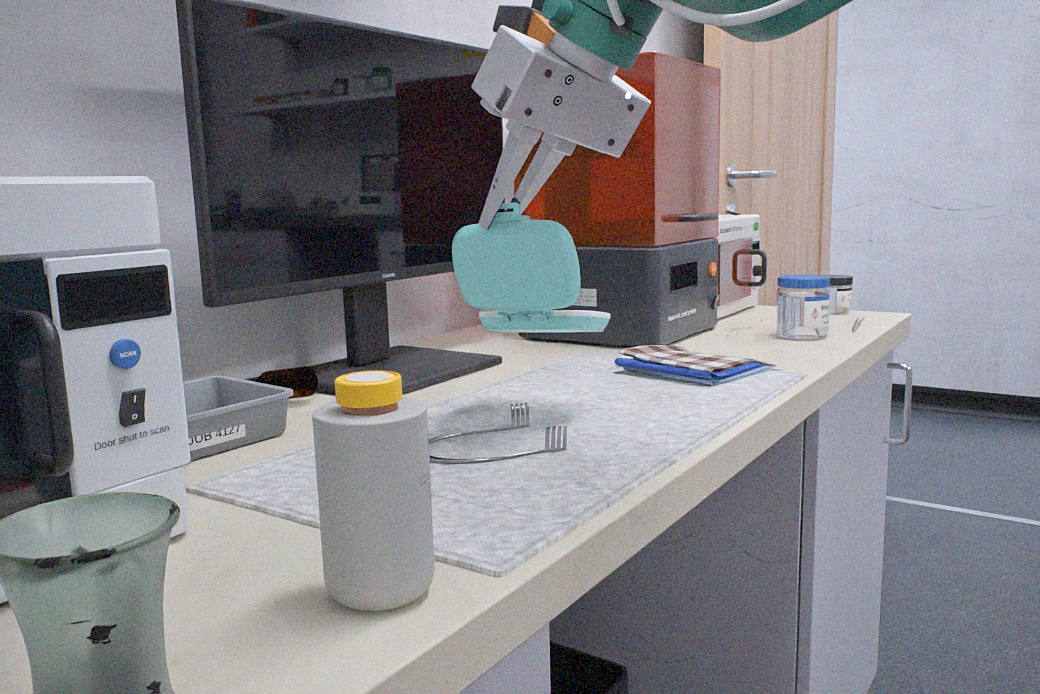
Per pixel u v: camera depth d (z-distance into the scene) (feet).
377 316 3.500
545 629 1.841
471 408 2.844
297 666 1.337
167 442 1.789
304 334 3.700
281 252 2.943
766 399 2.854
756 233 4.961
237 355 3.420
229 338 3.382
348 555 1.460
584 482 2.099
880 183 11.972
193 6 2.592
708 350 3.789
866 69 11.835
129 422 1.700
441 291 4.442
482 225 2.445
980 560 7.288
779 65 6.963
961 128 11.301
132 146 2.986
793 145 7.426
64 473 1.505
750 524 3.806
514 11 2.384
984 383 11.639
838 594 4.095
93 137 2.870
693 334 4.205
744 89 6.361
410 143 3.436
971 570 7.108
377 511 1.441
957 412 11.840
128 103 2.962
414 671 1.358
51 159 2.762
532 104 2.160
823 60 7.966
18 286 1.620
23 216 1.516
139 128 3.003
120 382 1.692
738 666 3.954
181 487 1.830
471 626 1.478
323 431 1.441
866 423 4.309
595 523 1.874
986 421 11.423
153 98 3.037
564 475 2.154
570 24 2.132
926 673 5.647
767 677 3.880
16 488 1.709
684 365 3.198
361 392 1.447
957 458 9.952
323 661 1.350
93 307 1.631
